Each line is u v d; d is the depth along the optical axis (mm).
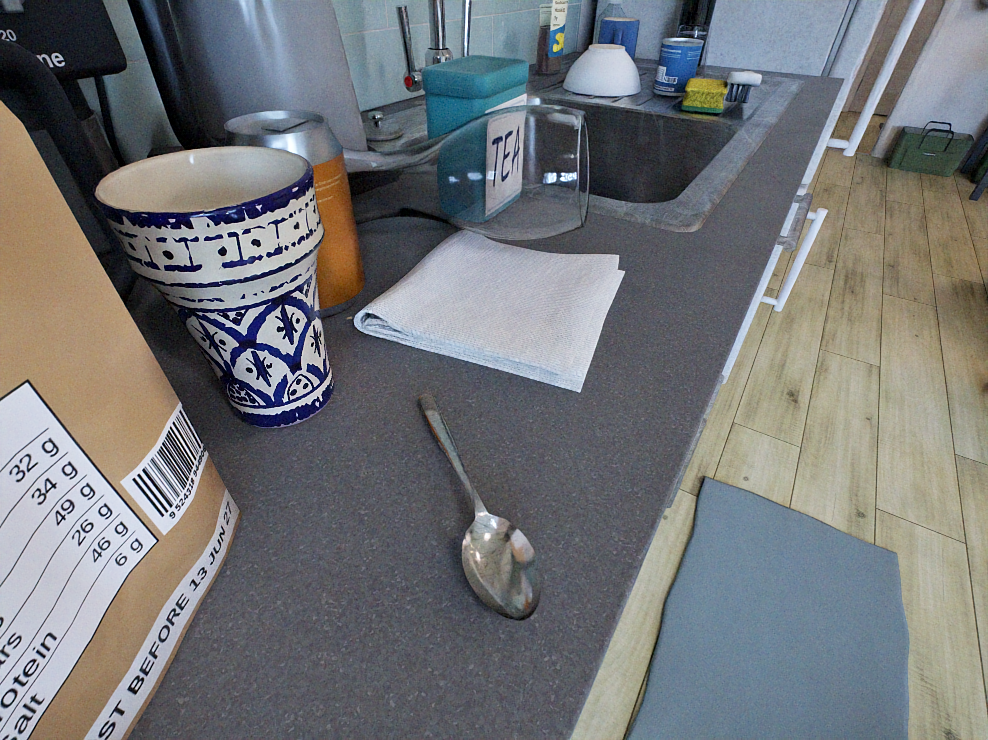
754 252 420
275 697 165
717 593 1116
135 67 503
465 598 191
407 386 284
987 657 1030
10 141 114
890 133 3529
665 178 826
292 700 164
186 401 272
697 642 1035
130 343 150
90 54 309
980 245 2525
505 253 392
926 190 3122
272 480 232
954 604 1113
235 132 261
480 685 168
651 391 283
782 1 1041
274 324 216
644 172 839
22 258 116
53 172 379
